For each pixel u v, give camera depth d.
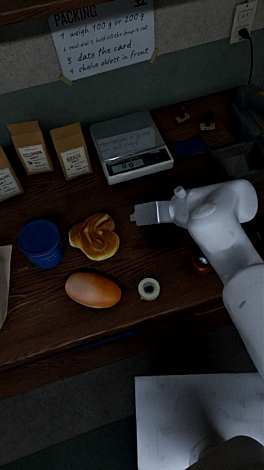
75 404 1.630
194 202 0.629
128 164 1.114
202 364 1.678
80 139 1.056
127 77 1.184
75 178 1.166
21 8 0.653
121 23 1.033
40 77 1.099
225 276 0.588
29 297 0.954
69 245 1.031
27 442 1.567
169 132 1.247
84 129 1.288
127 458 1.503
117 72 1.159
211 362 1.680
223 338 1.734
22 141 1.075
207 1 1.060
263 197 1.069
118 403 1.618
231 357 1.686
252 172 1.039
